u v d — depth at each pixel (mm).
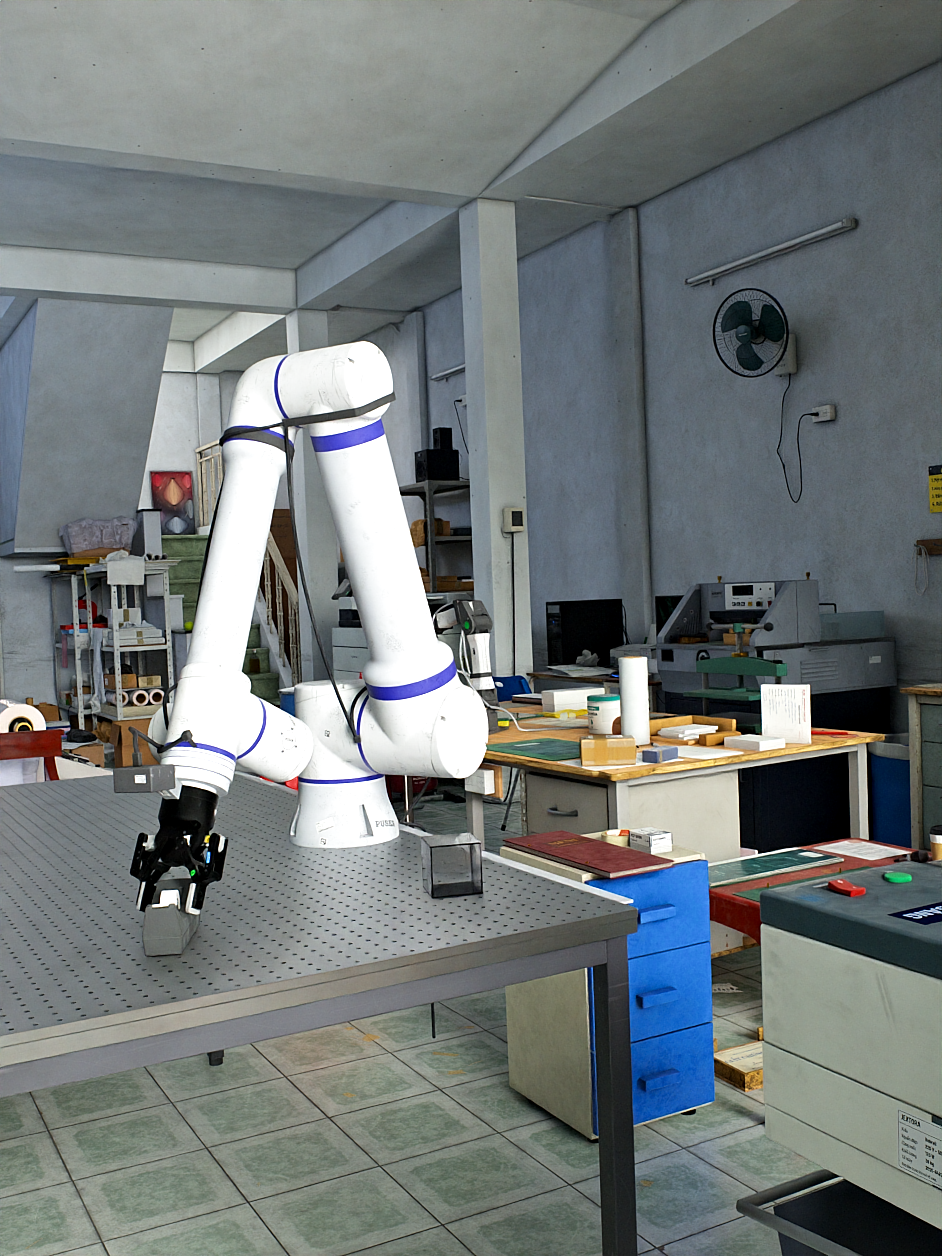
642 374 7391
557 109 6194
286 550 12234
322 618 9723
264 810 2574
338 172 6553
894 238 5662
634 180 6883
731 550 6782
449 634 7891
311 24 5255
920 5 4835
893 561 5776
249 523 1933
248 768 1789
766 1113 1117
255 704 1743
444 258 8465
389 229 8065
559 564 8323
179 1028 1367
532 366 8492
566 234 7997
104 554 10344
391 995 1509
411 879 1905
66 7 4930
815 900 1069
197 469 12143
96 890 1909
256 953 1539
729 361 6713
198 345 11942
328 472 1957
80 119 5740
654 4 5369
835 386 6039
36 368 9309
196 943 1593
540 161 6475
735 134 6215
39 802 2788
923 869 1163
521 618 7202
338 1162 2708
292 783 4748
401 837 2235
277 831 2338
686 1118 2861
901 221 5620
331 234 8674
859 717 5649
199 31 5202
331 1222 2446
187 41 5260
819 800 5536
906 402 5656
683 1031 2811
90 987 1424
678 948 2804
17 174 7161
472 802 3942
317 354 1917
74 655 11618
